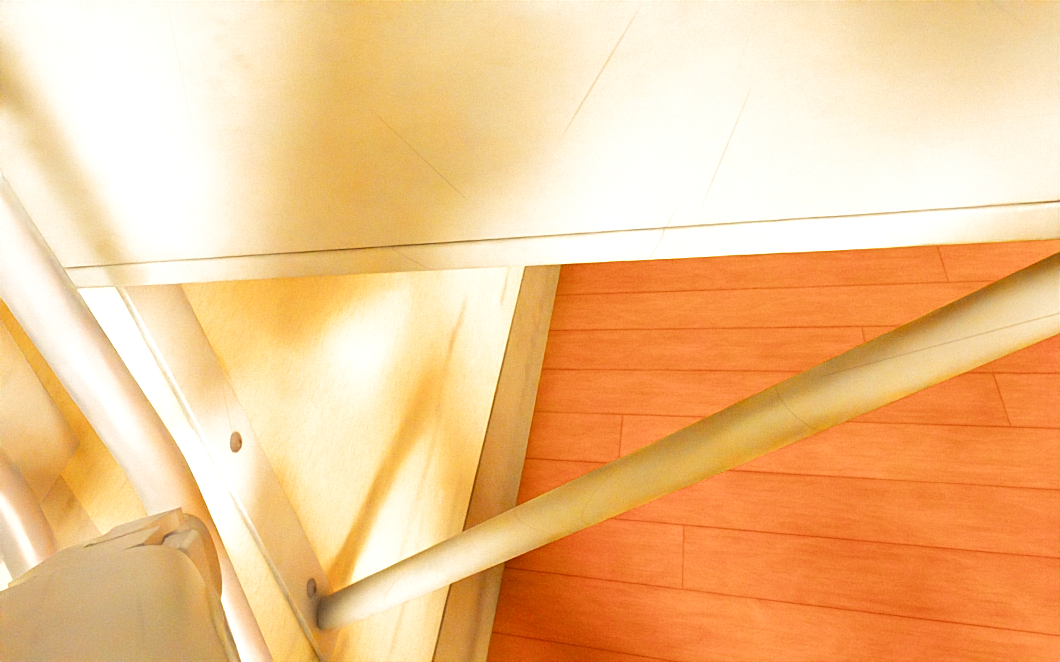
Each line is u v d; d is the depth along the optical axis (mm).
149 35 289
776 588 819
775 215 245
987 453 851
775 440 342
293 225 316
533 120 255
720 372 1044
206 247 340
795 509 874
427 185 283
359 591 544
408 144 277
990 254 1042
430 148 274
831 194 236
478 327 966
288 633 555
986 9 197
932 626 748
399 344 754
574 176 262
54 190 353
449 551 481
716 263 1195
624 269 1251
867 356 314
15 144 345
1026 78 202
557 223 274
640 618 842
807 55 217
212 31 278
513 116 257
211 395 484
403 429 750
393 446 728
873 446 899
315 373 610
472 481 912
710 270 1188
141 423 262
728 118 234
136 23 288
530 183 269
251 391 533
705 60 227
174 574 93
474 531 469
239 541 511
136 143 320
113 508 416
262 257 332
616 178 257
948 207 227
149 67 297
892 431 905
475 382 944
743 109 231
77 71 310
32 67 317
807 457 915
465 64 253
